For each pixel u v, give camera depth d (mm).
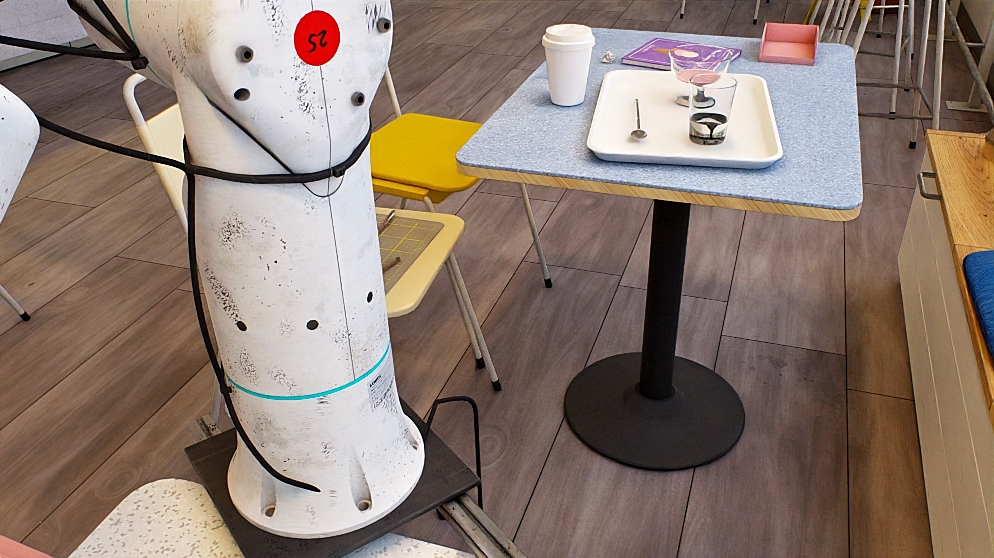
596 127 1349
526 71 4052
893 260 2462
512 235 2643
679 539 1597
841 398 1938
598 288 2366
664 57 1678
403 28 4770
